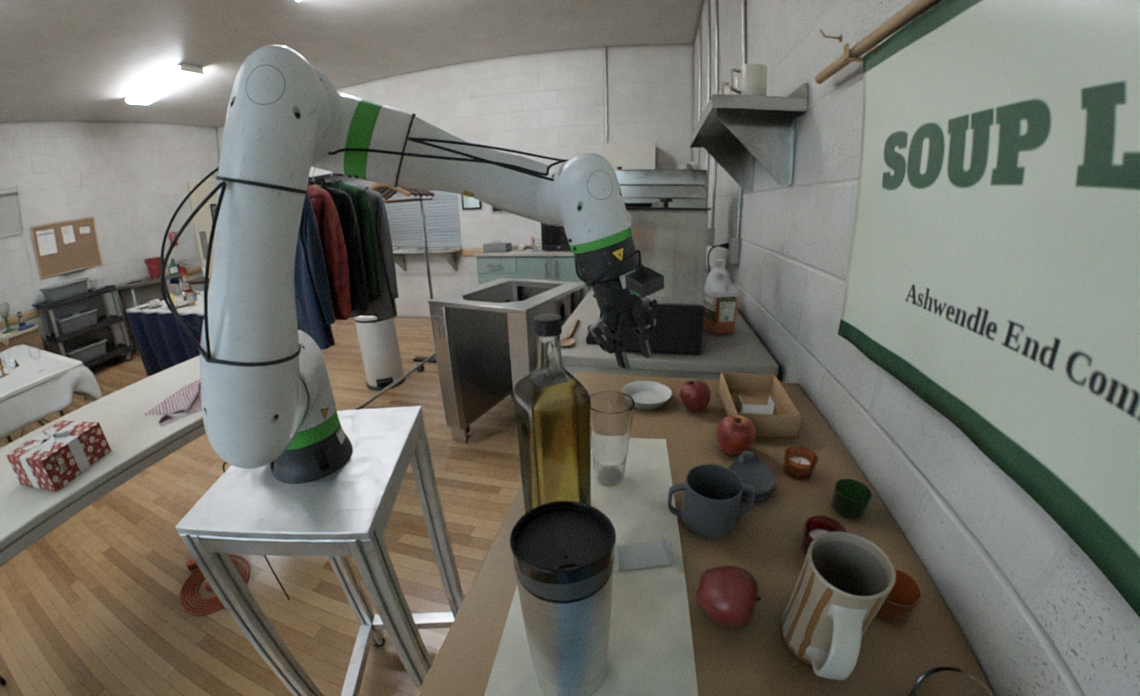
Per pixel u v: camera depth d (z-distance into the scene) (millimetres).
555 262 3796
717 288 1299
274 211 375
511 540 265
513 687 318
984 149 304
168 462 1888
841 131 707
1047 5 178
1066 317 219
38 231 2509
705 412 830
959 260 359
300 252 1645
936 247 401
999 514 300
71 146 2719
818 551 348
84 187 2986
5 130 1892
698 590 379
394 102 4178
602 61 3684
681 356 1147
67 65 1689
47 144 2424
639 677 327
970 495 349
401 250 4630
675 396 906
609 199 570
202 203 334
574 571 233
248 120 329
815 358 858
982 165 310
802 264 957
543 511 303
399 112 550
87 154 2939
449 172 597
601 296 642
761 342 1322
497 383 2537
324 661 1001
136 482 1664
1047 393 236
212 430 392
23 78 1472
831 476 601
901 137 458
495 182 628
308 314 1729
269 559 1367
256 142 338
